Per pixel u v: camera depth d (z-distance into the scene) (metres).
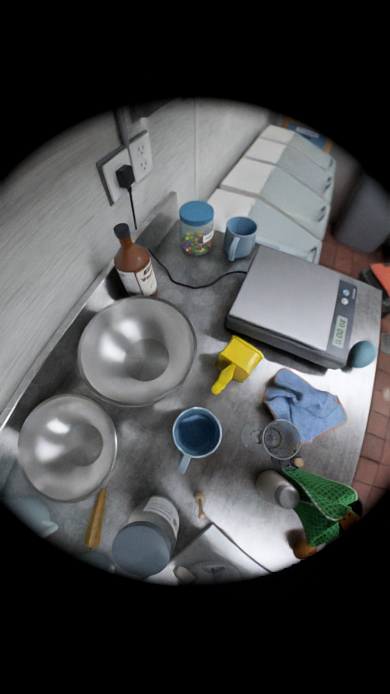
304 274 0.524
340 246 1.869
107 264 0.540
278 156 1.017
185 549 0.361
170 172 0.607
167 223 0.665
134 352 0.531
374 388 1.357
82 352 0.438
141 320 0.532
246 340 0.541
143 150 0.445
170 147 0.547
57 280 0.416
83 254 0.451
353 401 0.475
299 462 0.343
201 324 0.561
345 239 1.821
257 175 0.931
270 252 0.553
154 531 0.269
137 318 0.529
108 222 0.477
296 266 0.534
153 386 0.484
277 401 0.457
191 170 0.715
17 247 0.310
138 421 0.470
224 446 0.448
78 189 0.364
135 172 0.460
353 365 0.483
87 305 0.484
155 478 0.425
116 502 0.406
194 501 0.407
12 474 0.421
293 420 0.447
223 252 0.657
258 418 0.468
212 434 0.450
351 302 0.508
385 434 1.235
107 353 0.505
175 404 0.483
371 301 0.582
